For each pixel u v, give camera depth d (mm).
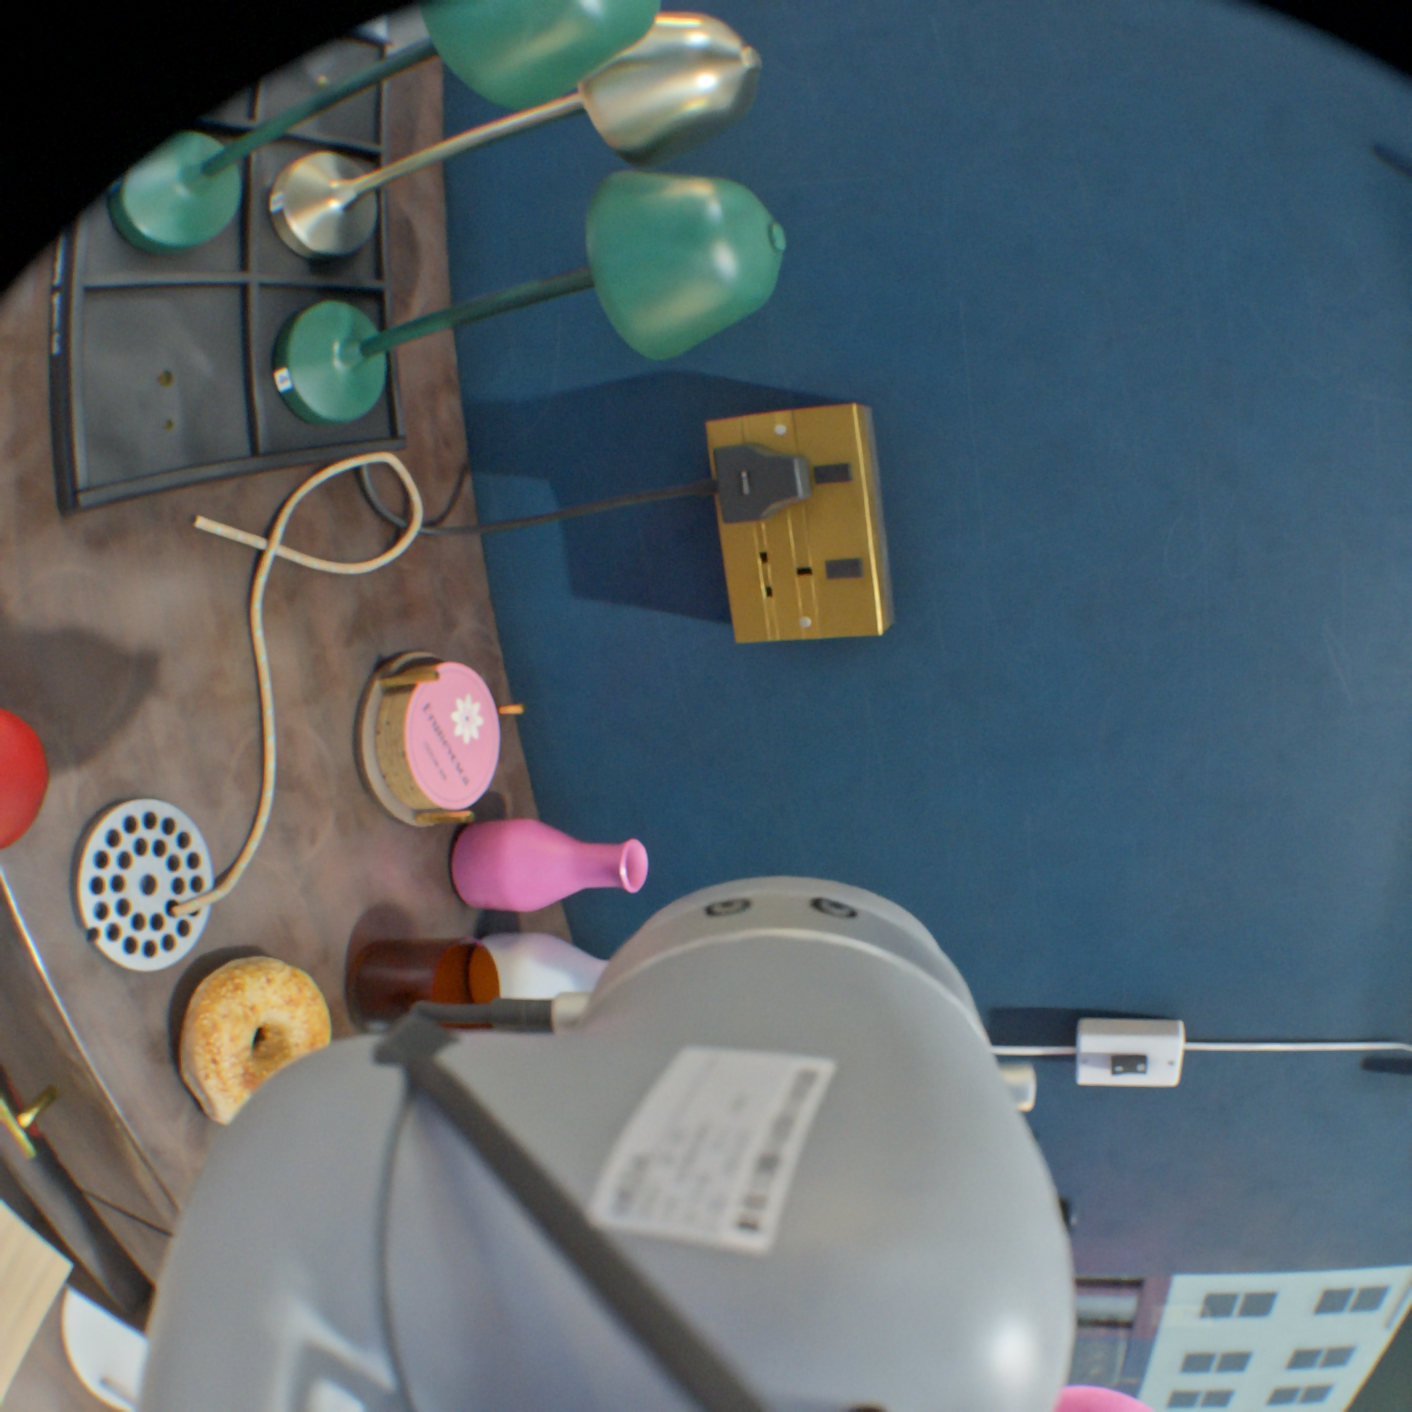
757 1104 104
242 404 346
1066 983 664
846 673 590
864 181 422
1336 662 510
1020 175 401
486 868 575
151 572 331
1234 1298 978
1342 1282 933
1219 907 608
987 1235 92
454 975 537
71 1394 843
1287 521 476
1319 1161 693
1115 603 529
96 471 271
